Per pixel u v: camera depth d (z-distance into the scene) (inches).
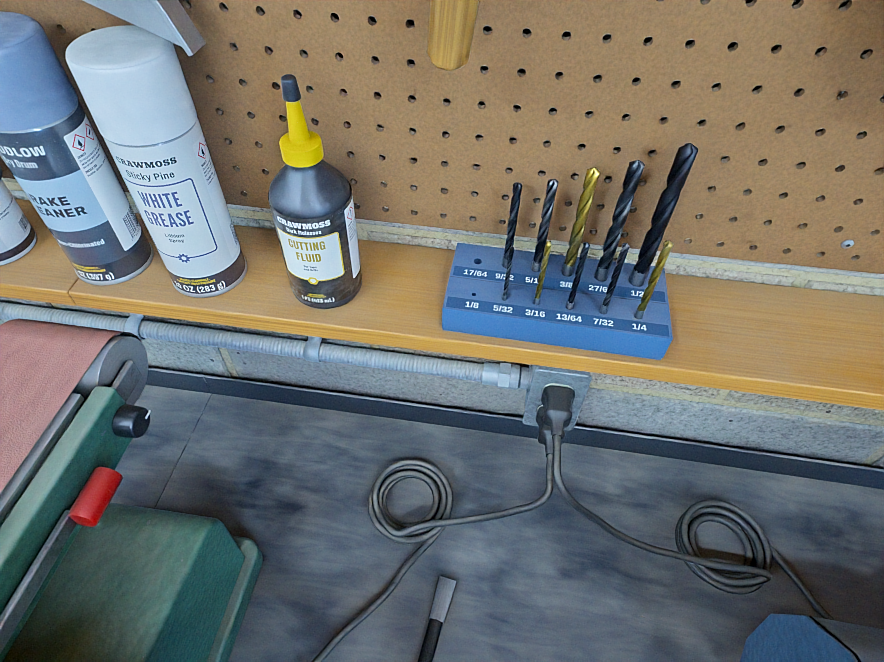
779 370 18.38
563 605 24.92
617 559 26.21
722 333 19.34
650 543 26.70
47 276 20.64
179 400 31.38
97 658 17.81
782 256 18.78
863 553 26.62
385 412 30.41
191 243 18.33
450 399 29.67
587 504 27.85
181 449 29.48
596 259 19.99
